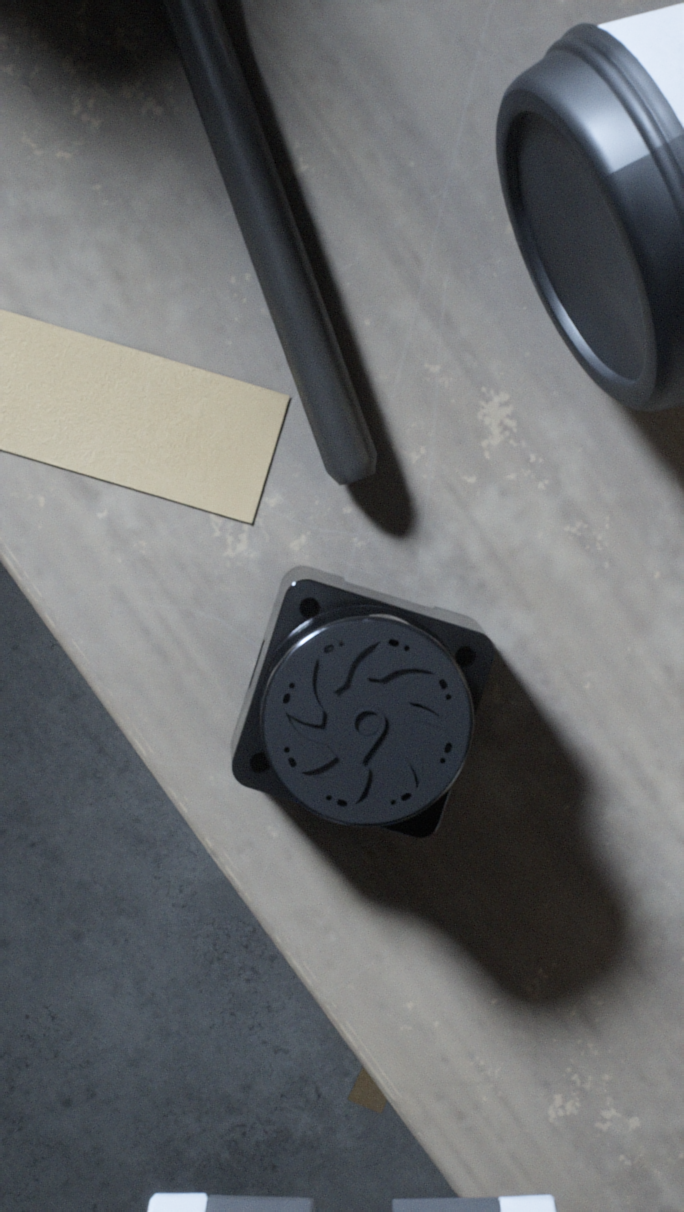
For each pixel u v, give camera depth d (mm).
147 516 359
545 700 366
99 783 1236
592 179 299
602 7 351
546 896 371
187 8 338
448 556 362
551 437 360
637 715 367
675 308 298
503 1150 376
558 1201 378
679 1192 379
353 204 354
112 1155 1265
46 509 358
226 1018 1258
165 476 358
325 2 349
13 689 1226
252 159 342
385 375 358
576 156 307
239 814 366
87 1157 1265
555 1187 378
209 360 356
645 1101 376
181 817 1241
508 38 351
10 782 1233
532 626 364
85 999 1252
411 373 358
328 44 350
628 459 361
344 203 354
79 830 1239
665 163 291
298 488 359
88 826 1239
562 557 363
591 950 372
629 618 365
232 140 341
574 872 370
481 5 350
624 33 305
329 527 360
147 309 354
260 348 356
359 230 354
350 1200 1276
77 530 358
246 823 366
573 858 370
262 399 357
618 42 300
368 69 351
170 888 1246
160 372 355
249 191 343
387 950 370
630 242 295
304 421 358
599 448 361
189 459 357
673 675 367
